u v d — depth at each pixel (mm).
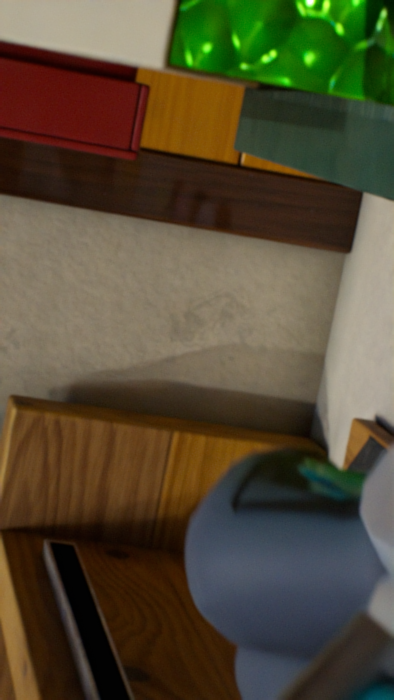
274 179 1271
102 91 569
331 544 77
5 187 1237
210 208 1266
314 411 1323
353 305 1267
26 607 1069
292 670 88
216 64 207
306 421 1323
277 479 81
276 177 1271
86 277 1273
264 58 203
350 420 1231
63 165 1242
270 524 78
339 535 77
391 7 194
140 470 1243
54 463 1231
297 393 1318
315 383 1319
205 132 1258
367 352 1217
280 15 202
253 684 90
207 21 207
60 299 1273
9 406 1243
